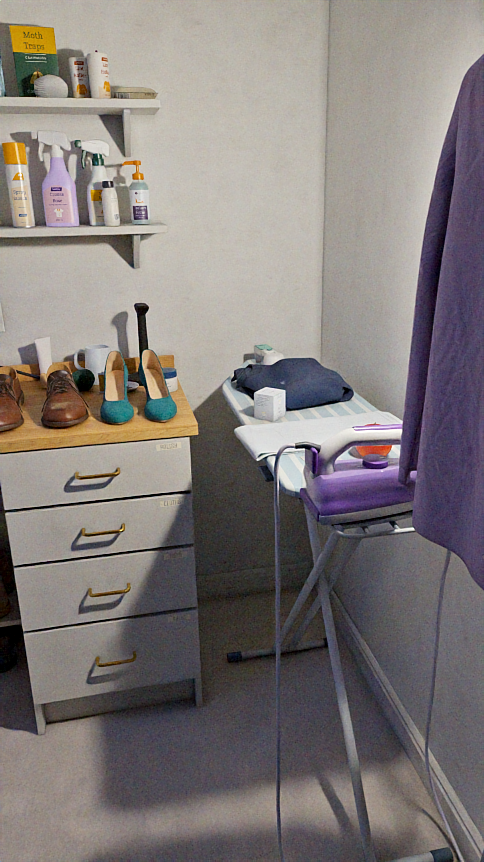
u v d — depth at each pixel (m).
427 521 0.932
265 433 1.411
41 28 1.659
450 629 1.445
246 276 2.029
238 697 1.915
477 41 1.164
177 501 1.639
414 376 0.941
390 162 1.534
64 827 1.548
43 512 1.578
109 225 1.759
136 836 1.521
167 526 1.656
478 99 0.759
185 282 1.998
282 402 1.523
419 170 1.401
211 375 2.111
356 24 1.663
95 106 1.647
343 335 1.935
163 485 1.617
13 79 1.741
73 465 1.554
